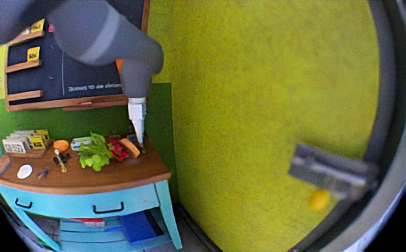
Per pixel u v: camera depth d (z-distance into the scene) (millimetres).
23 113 251
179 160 740
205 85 461
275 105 252
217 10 368
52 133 377
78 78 437
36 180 126
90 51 181
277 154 246
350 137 113
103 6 156
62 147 332
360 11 64
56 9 76
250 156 313
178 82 647
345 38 109
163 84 704
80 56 176
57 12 81
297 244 124
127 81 359
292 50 206
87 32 148
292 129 219
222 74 385
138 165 375
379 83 62
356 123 105
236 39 324
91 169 298
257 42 273
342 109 131
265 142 275
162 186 361
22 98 222
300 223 153
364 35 74
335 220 77
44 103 329
